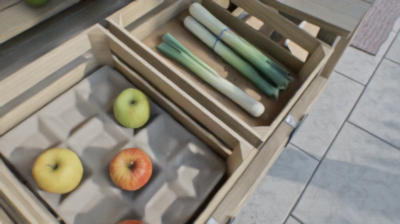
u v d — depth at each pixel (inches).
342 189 45.38
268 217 42.71
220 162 20.65
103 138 20.92
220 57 26.71
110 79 23.46
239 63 25.24
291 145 50.31
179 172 20.24
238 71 26.15
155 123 21.56
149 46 26.16
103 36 20.51
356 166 47.82
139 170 17.50
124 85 23.03
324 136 51.42
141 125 21.03
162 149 21.13
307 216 42.84
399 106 55.56
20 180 18.49
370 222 42.24
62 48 19.15
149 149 20.56
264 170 19.96
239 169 16.48
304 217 42.75
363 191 45.16
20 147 19.72
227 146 21.88
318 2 23.24
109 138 20.98
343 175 46.84
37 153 19.68
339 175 46.85
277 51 26.76
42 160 16.93
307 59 25.84
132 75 22.38
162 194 19.46
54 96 21.63
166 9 26.64
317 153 49.30
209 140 20.71
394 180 46.26
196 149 21.22
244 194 18.88
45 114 20.79
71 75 21.66
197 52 26.62
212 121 18.21
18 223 16.03
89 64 22.56
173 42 25.73
